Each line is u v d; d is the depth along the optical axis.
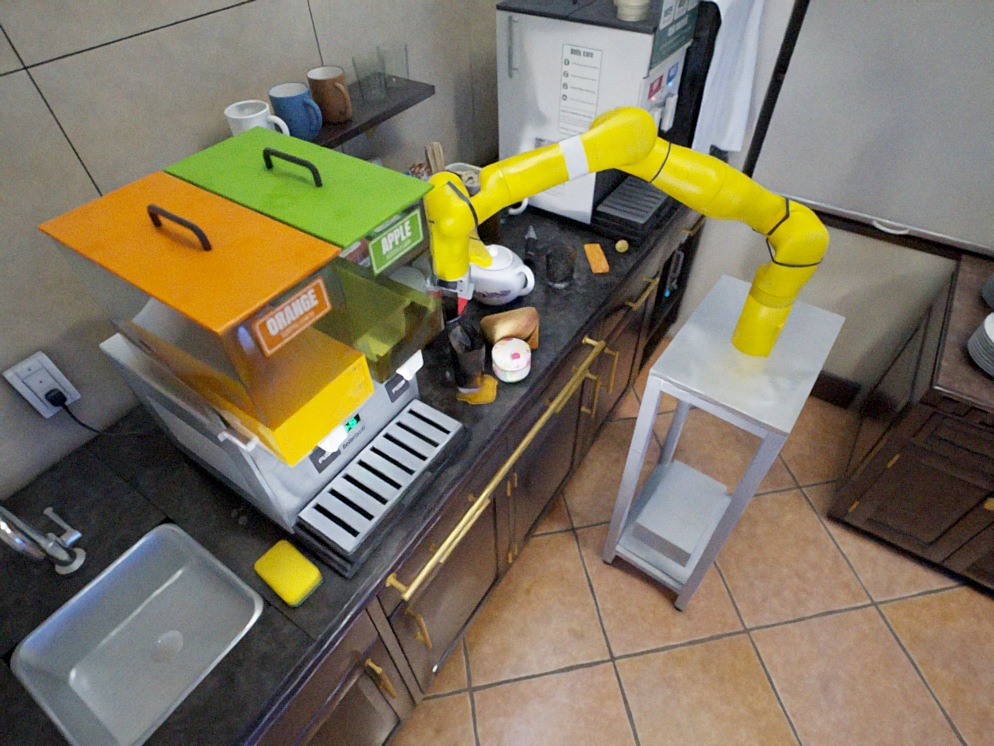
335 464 1.012
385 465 1.030
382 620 1.100
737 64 1.695
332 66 1.208
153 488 1.095
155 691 0.971
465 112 1.810
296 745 1.000
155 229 0.683
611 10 1.333
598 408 1.965
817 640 1.759
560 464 1.821
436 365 1.307
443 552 1.034
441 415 1.108
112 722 0.940
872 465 1.737
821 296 2.161
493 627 1.809
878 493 1.789
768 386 1.195
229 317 0.565
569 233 1.673
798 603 1.838
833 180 1.871
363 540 0.934
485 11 1.697
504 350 1.220
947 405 1.476
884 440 1.677
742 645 1.754
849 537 1.992
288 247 0.649
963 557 1.757
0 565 0.993
